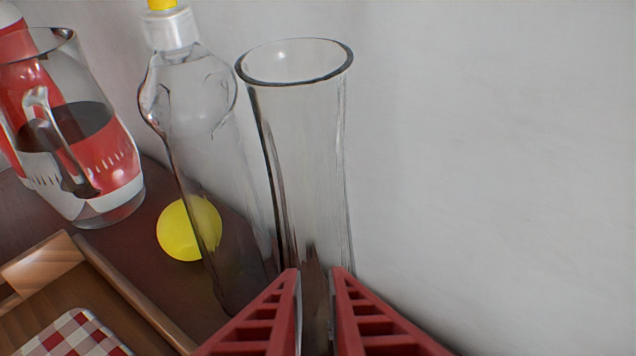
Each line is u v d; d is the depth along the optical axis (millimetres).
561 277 230
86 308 370
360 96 258
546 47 171
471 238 261
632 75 155
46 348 330
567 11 158
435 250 291
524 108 192
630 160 172
